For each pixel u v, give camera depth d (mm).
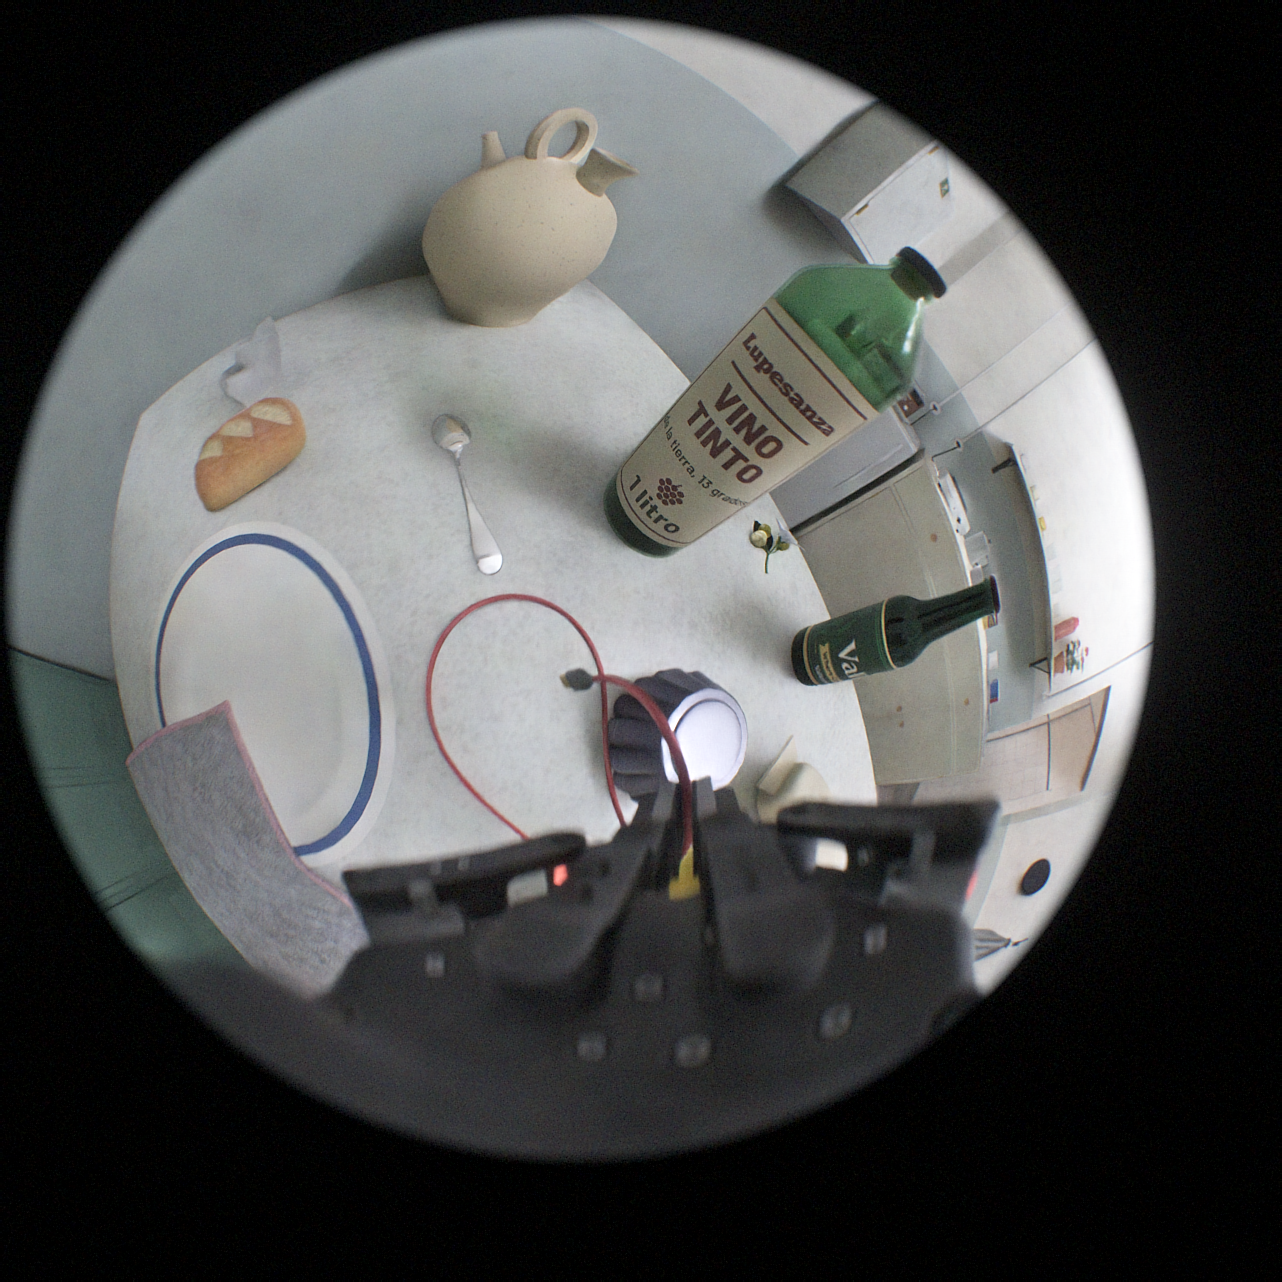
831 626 270
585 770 216
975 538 760
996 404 434
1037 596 470
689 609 278
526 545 246
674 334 730
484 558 228
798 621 326
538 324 325
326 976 70
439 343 273
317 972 68
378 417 233
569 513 265
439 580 219
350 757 156
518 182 126
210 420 165
